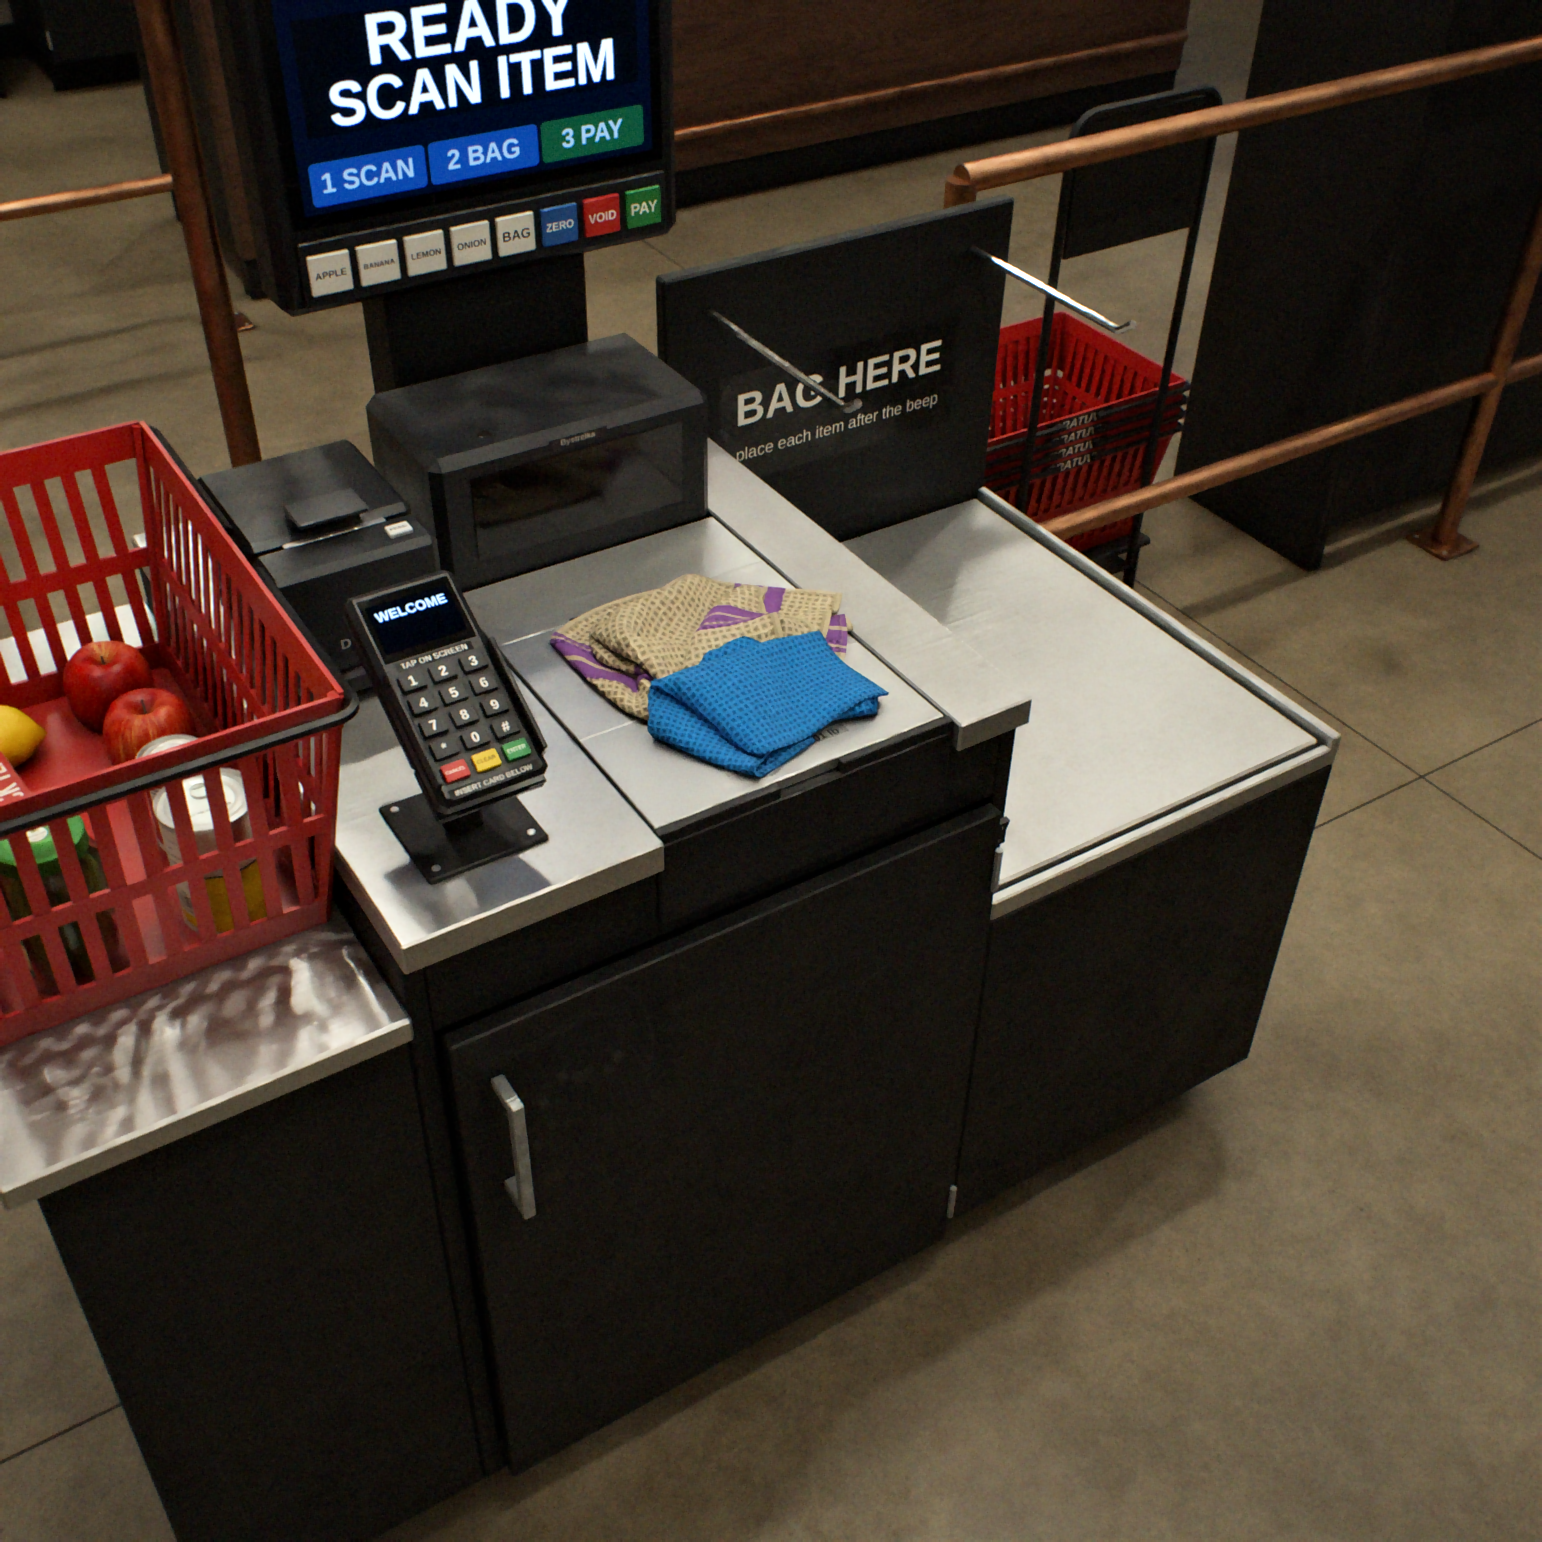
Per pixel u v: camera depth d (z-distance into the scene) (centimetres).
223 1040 125.9
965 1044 173.5
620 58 156.1
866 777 143.3
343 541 140.4
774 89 458.9
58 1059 124.3
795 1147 166.6
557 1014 136.0
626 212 164.5
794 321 193.6
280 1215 134.2
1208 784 179.6
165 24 137.9
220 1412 143.7
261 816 123.7
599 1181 151.7
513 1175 144.4
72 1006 126.2
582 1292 160.1
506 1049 135.0
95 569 154.1
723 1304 175.7
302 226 148.8
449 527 155.1
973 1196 197.5
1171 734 186.2
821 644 150.4
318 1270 140.5
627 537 167.0
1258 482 328.7
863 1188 178.4
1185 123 234.2
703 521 170.2
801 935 148.0
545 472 157.4
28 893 116.5
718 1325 177.5
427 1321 152.6
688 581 156.6
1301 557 325.6
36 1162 117.1
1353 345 298.5
